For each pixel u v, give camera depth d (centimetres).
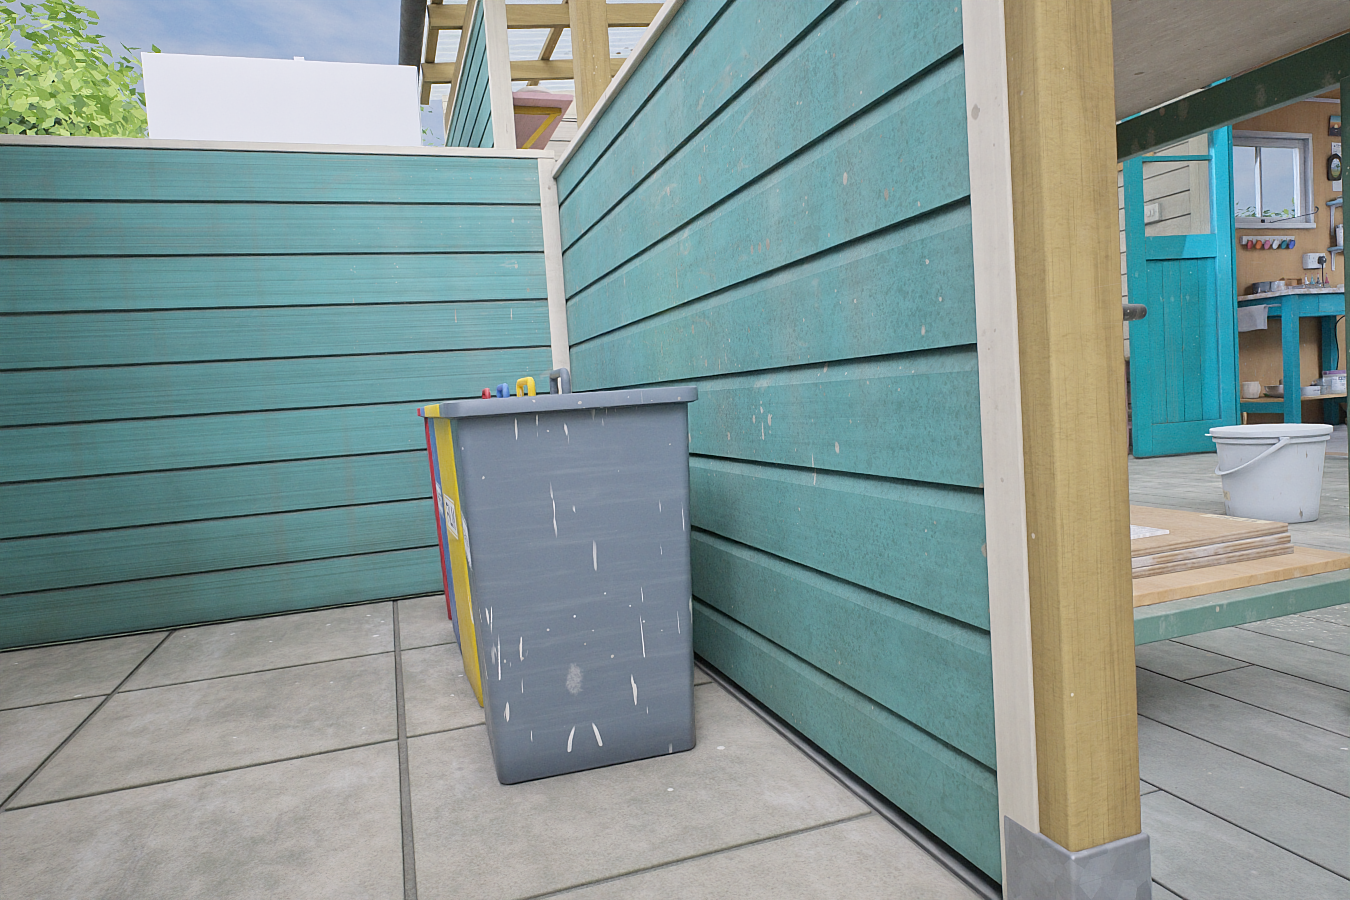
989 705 72.1
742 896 77.0
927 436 77.3
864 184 83.8
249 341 197.0
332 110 333.3
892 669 86.1
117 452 189.2
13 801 107.5
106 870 89.1
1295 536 213.4
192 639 183.5
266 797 103.9
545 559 101.8
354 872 85.5
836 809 91.7
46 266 183.9
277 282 198.5
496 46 309.8
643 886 79.6
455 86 427.1
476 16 332.8
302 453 201.4
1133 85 115.9
